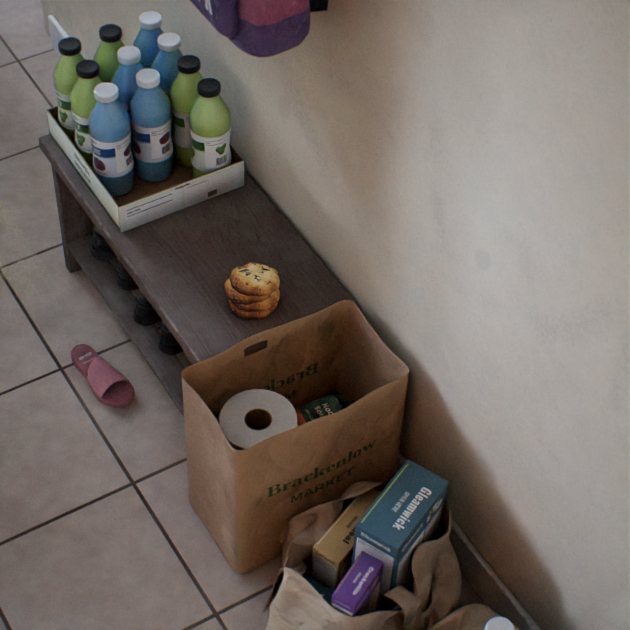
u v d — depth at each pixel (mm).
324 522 2226
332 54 2076
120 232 2408
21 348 2668
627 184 1565
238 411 2227
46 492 2445
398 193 2060
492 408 2058
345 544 2170
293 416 2224
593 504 1904
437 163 1924
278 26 1939
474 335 2020
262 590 2328
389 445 2308
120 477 2472
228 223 2431
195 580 2337
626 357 1698
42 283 2784
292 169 2366
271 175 2457
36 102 3163
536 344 1875
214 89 2334
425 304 2121
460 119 1827
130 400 2578
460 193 1900
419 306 2141
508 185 1785
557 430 1914
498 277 1897
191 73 2377
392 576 2108
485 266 1916
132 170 2452
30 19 3374
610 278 1664
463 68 1773
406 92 1925
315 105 2193
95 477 2471
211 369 2218
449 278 2021
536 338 1869
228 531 2276
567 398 1858
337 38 2043
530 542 2114
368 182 2133
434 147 1915
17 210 2923
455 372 2119
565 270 1744
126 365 2647
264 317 2285
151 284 2327
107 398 2572
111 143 2367
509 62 1678
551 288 1789
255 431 2201
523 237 1801
